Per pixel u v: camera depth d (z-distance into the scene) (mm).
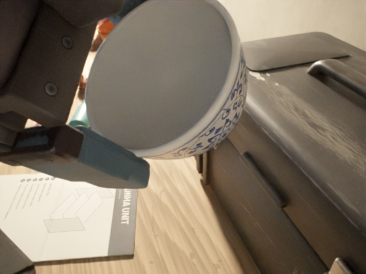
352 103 285
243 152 307
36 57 94
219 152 373
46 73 97
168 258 362
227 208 398
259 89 307
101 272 349
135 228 396
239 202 351
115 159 126
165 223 401
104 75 175
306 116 269
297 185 234
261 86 312
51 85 97
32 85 92
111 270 351
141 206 424
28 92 91
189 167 484
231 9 827
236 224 380
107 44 172
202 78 192
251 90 306
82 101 645
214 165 405
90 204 424
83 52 109
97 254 364
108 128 163
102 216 408
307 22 570
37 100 93
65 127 107
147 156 137
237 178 339
